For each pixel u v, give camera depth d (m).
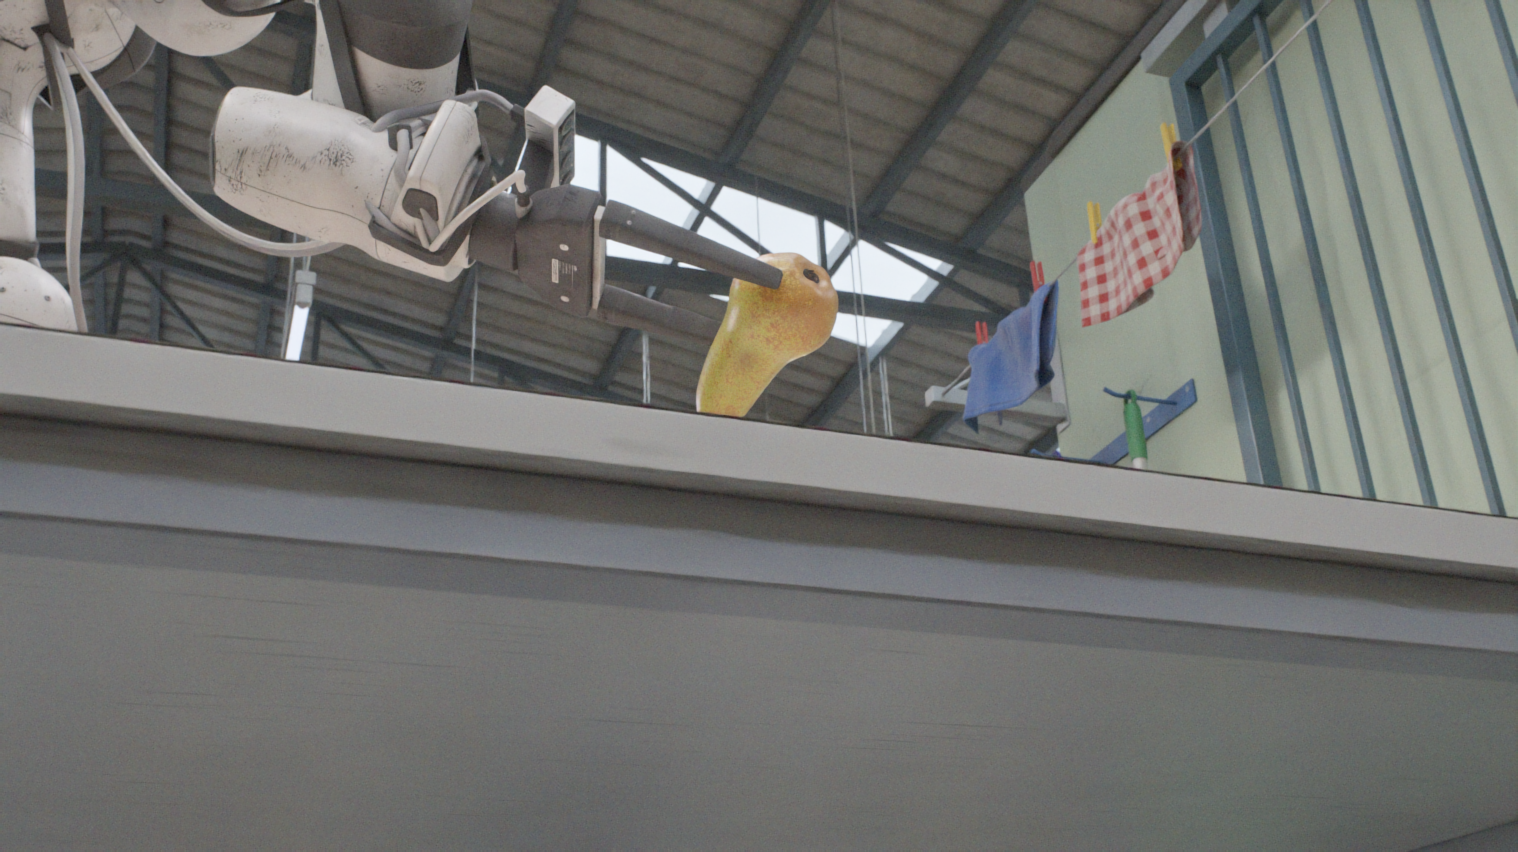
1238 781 0.990
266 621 0.655
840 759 0.901
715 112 7.006
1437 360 1.979
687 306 8.386
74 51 1.268
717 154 7.287
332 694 0.751
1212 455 2.406
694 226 7.587
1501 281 1.825
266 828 1.008
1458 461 1.926
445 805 0.968
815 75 6.702
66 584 0.608
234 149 1.004
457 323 8.703
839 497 0.559
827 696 0.785
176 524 0.480
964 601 0.567
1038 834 1.118
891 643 0.712
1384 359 2.070
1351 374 2.128
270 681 0.729
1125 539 0.606
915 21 6.342
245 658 0.697
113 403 0.479
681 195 7.023
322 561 0.506
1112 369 2.708
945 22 6.322
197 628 0.659
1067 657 0.741
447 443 0.512
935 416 8.973
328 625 0.662
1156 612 0.595
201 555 0.497
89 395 0.478
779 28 6.494
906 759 0.907
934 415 8.971
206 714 0.773
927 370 8.599
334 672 0.720
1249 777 0.981
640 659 0.720
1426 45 2.062
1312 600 0.624
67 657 0.687
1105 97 2.827
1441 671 0.666
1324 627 0.620
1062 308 2.897
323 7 1.027
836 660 0.732
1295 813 1.085
